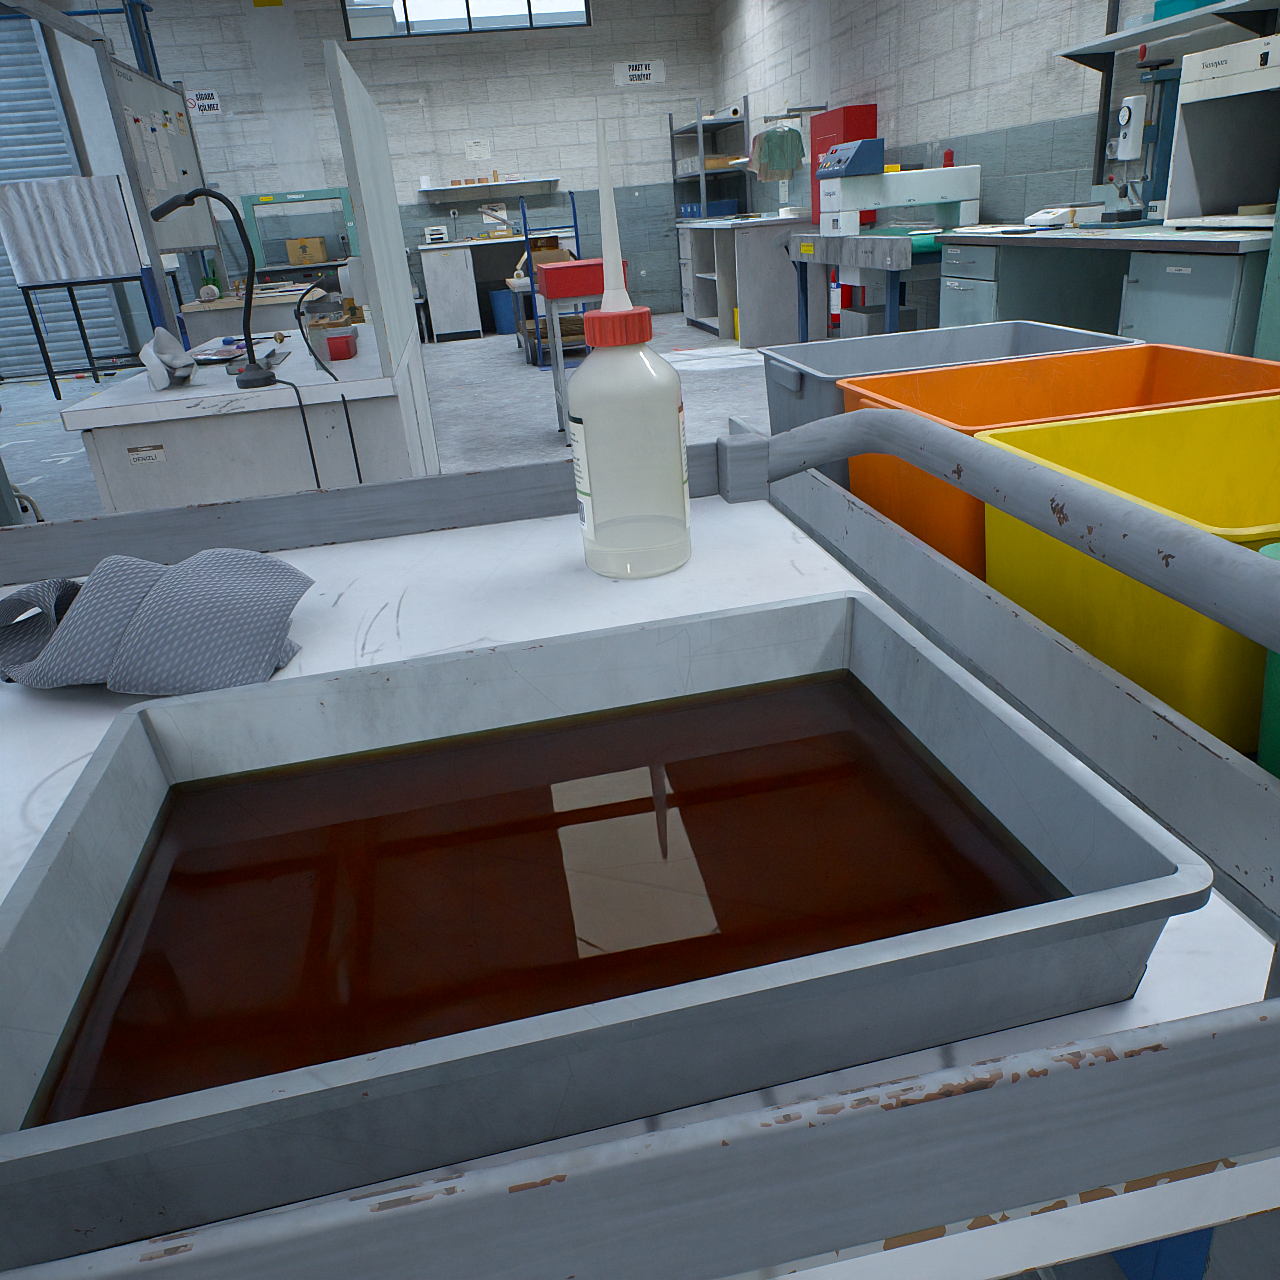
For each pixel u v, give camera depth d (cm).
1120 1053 13.6
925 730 25.0
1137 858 17.6
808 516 114.8
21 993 17.3
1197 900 16.1
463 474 48.4
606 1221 13.0
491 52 895.6
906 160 570.2
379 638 36.9
